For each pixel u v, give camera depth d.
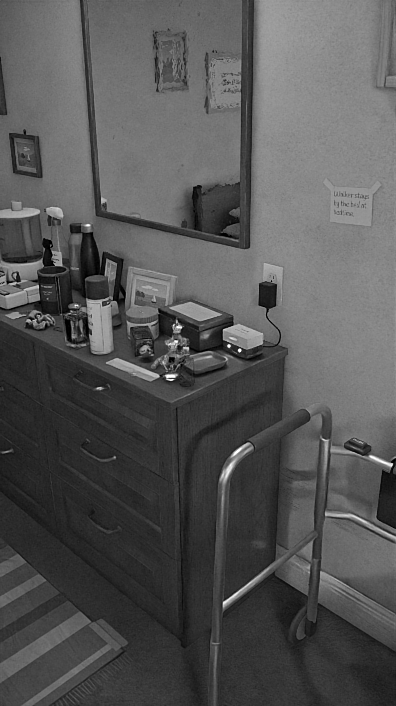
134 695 1.780
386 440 1.719
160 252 2.159
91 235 2.205
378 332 1.638
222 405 1.720
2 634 1.974
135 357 1.800
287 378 1.912
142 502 1.810
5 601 2.099
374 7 1.396
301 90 1.590
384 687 1.791
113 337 1.938
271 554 2.139
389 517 1.634
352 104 1.503
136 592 1.995
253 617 2.035
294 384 1.899
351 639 1.948
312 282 1.742
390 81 1.398
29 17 2.296
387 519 1.641
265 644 1.936
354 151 1.536
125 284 2.353
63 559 2.290
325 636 1.961
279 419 1.940
